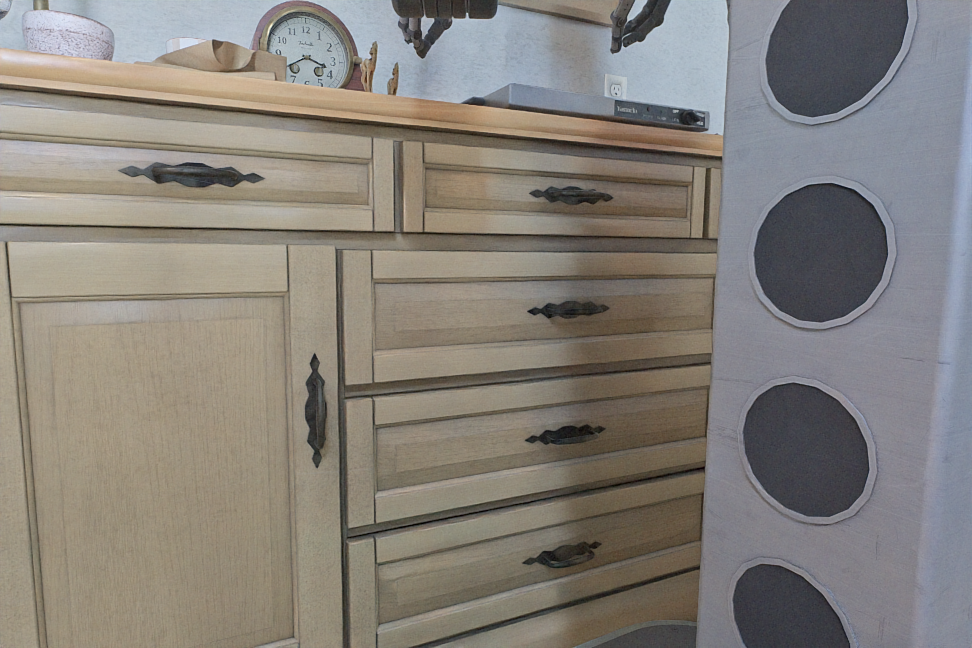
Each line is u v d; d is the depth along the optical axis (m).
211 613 0.799
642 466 1.093
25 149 0.663
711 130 1.721
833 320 0.276
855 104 0.263
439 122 0.855
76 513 0.719
